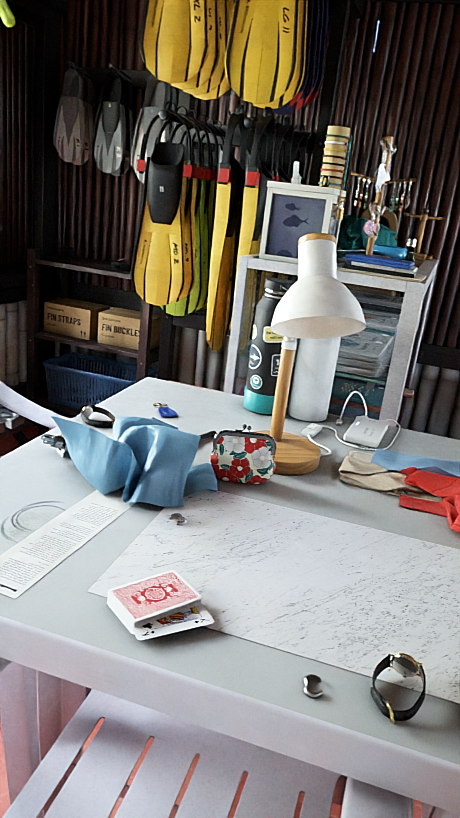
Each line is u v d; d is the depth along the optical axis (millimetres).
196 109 2697
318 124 2236
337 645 676
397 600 767
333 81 2181
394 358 1412
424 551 888
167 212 1987
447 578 828
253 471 1019
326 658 654
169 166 1928
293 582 778
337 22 2126
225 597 733
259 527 899
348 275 1394
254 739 600
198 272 2202
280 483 1050
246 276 1477
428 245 2543
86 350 3221
